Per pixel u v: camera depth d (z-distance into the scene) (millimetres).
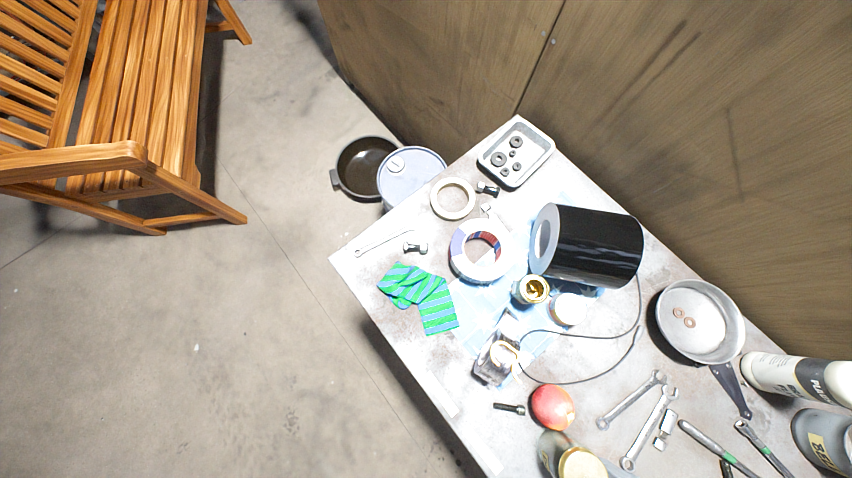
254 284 1489
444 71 905
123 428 1320
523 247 640
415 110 1252
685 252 624
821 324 502
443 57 865
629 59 477
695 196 532
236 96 1828
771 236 477
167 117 1239
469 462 1249
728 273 577
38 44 1180
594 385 561
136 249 1559
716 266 588
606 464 483
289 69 1878
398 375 1352
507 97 756
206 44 1954
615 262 491
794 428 529
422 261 638
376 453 1267
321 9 1380
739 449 527
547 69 610
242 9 2037
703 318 578
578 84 576
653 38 435
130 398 1354
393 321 604
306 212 1594
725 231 529
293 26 1981
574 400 555
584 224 499
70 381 1382
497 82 751
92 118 1240
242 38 1901
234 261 1526
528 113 732
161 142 1198
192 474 1263
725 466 512
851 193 375
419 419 1299
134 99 1266
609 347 580
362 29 1171
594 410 550
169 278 1509
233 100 1820
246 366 1380
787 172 411
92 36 1998
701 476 517
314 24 1982
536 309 602
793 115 372
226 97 1827
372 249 649
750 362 548
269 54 1917
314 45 1930
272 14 2017
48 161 909
